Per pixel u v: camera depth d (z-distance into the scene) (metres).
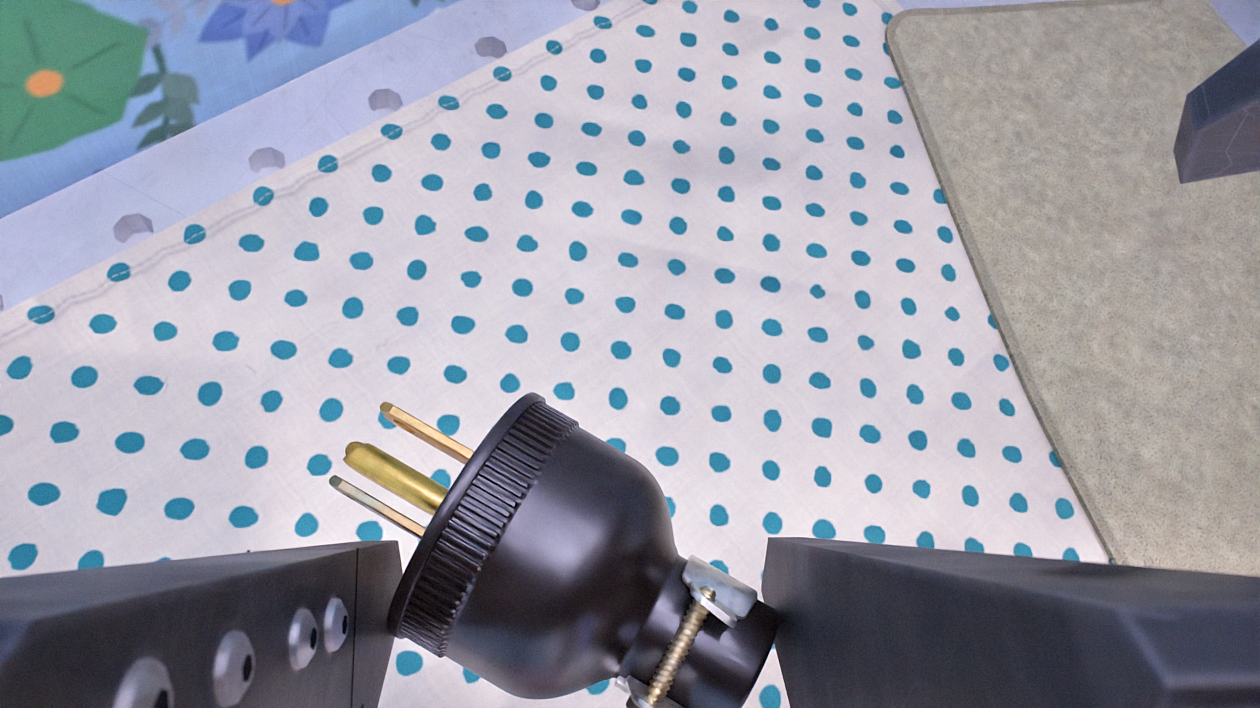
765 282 0.338
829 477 0.312
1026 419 0.337
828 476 0.312
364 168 0.323
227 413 0.280
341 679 0.102
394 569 0.130
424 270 0.312
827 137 0.371
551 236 0.327
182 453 0.272
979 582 0.063
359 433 0.285
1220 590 0.055
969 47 0.405
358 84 0.337
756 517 0.301
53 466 0.264
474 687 0.263
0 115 0.260
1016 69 0.406
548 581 0.111
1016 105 0.396
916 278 0.352
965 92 0.393
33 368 0.274
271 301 0.297
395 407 0.129
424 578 0.113
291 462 0.278
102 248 0.293
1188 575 0.065
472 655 0.117
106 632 0.052
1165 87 0.415
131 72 0.279
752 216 0.348
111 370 0.278
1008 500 0.322
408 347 0.300
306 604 0.089
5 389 0.270
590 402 0.305
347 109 0.332
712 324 0.326
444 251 0.316
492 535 0.111
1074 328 0.355
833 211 0.357
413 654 0.263
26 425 0.267
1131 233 0.380
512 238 0.324
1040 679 0.054
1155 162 0.399
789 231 0.349
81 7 0.250
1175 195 0.394
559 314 0.315
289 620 0.084
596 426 0.302
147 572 0.075
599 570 0.112
